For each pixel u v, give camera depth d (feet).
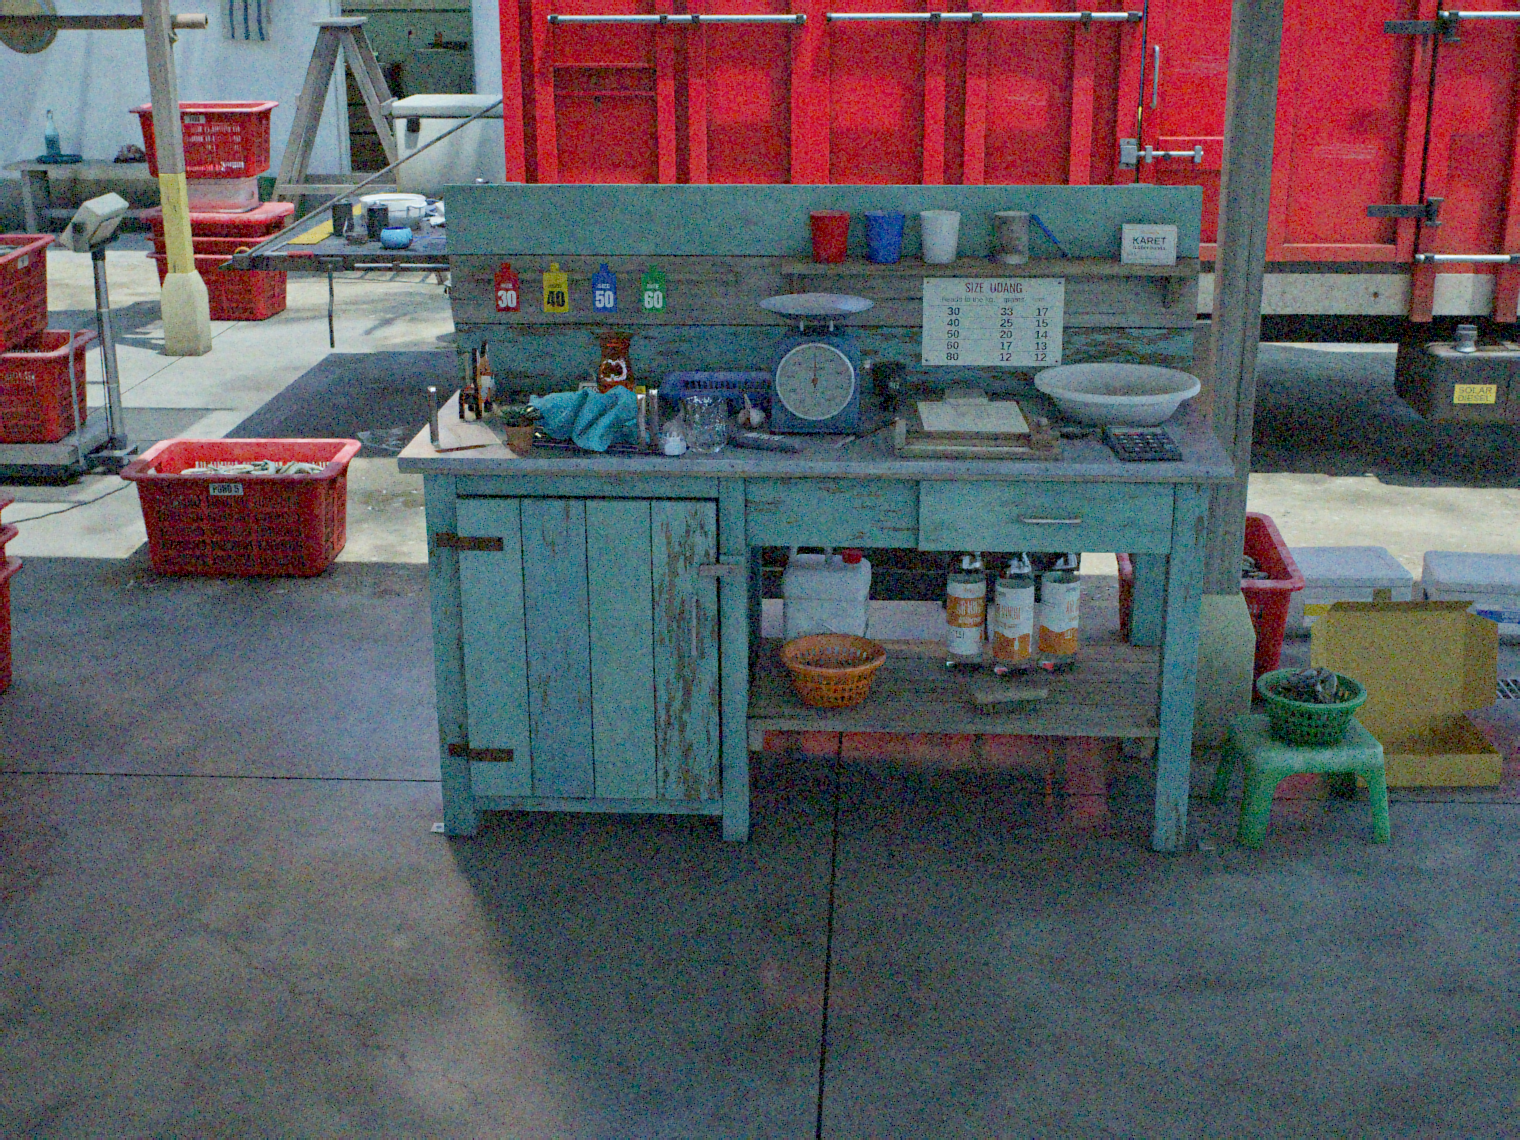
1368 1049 10.820
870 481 12.502
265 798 14.007
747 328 14.038
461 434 13.040
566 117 20.805
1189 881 12.725
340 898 12.561
